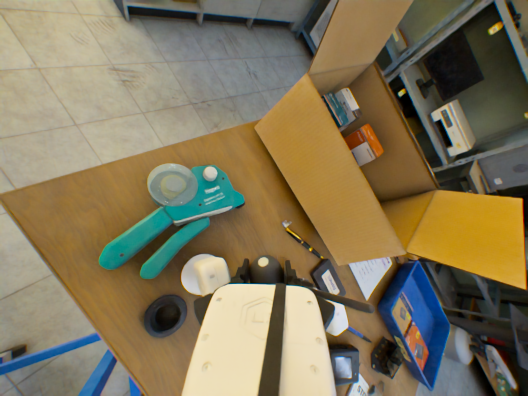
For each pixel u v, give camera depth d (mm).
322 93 465
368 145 499
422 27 1538
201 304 182
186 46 1249
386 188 612
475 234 358
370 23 332
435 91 1662
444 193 488
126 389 778
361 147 514
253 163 457
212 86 1285
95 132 905
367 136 504
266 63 1599
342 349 436
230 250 385
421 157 505
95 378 380
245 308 152
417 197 533
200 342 125
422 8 1490
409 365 570
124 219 308
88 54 958
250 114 1400
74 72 913
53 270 258
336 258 442
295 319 144
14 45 824
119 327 278
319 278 465
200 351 119
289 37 1837
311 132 350
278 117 370
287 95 344
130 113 998
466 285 2258
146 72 1084
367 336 528
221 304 156
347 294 523
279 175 489
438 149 1499
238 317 143
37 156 789
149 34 1139
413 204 510
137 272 302
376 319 561
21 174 755
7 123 765
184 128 1128
